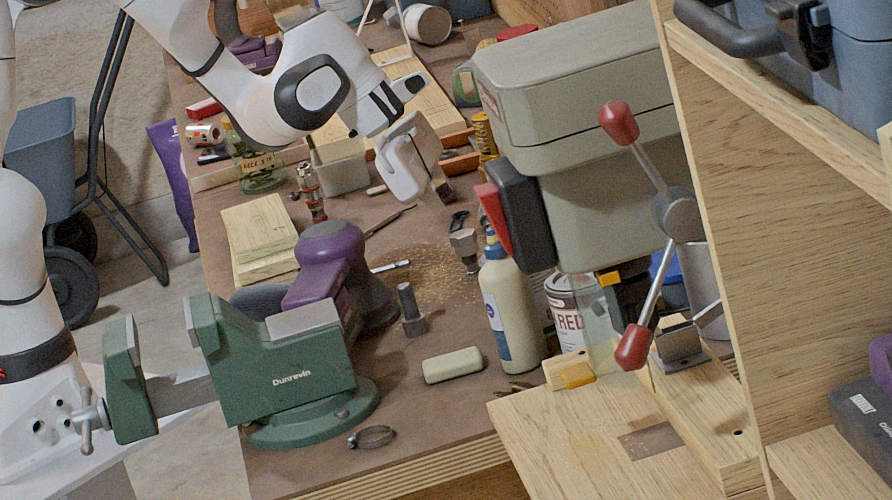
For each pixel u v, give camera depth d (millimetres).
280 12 4488
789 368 1526
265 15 4370
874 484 1443
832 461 1490
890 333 1531
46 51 6129
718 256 1491
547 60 1767
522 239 1802
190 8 2752
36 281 2754
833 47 1104
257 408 2381
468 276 2737
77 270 5759
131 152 6259
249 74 2913
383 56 3883
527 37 1857
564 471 1912
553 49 1795
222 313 2366
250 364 2364
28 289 2745
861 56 1064
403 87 2895
